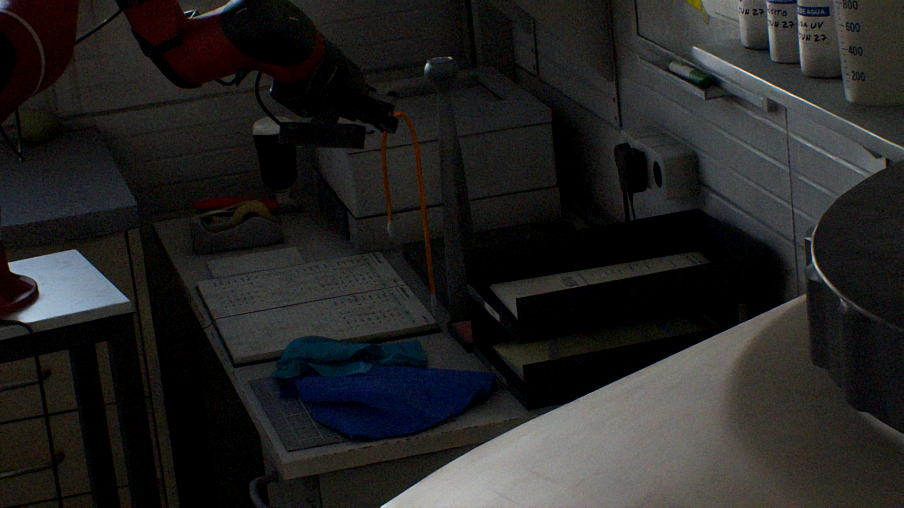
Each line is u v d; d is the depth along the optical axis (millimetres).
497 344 3317
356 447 3038
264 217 3994
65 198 3820
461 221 3432
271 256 3902
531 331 3075
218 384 4289
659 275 3104
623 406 1044
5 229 3692
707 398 969
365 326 3471
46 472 3841
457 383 3147
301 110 3118
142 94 4319
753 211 3229
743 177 3249
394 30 4406
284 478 3020
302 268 3799
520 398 3126
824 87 2520
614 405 1061
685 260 3319
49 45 3191
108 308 3151
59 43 3229
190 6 4301
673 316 3351
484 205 3900
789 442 897
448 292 3476
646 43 3517
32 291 3215
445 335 3434
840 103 2445
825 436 895
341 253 3898
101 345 3812
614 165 3835
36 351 3091
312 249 3939
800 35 2565
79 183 3907
